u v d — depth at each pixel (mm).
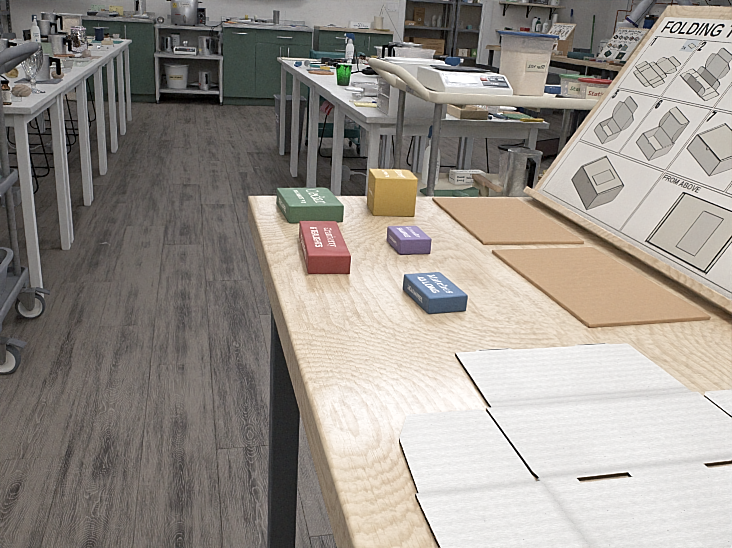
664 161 825
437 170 2572
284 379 976
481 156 6058
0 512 1560
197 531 1551
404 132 2693
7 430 1855
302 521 1606
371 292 652
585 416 463
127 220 3673
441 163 5649
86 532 1523
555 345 570
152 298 2742
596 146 955
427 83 2356
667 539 354
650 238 781
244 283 2953
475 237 836
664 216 780
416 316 607
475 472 398
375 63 2325
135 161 5002
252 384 2173
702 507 380
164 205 3984
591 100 2237
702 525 366
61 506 1594
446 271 719
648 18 8334
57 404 1991
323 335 560
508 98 2169
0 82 2209
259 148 5743
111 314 2580
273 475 1029
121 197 4085
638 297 674
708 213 729
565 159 1002
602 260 774
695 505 381
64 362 2221
